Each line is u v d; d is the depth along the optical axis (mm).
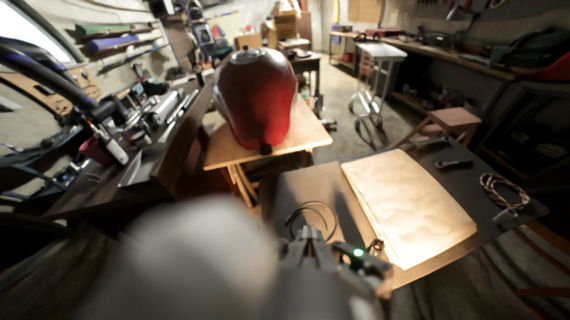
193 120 799
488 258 858
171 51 4313
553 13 1047
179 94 1084
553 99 1095
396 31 2383
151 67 3430
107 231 651
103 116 1121
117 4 2342
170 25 4489
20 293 992
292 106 739
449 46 1787
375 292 87
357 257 122
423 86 2193
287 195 600
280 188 627
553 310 671
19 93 1197
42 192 1159
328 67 4376
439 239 401
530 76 951
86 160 1480
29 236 1365
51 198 1251
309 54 1841
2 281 1073
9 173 1078
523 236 682
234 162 738
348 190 585
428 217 450
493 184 496
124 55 2547
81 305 885
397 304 809
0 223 1068
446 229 416
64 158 1422
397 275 374
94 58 1899
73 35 1638
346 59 3811
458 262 890
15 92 1182
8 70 1174
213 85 722
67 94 933
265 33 4108
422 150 684
